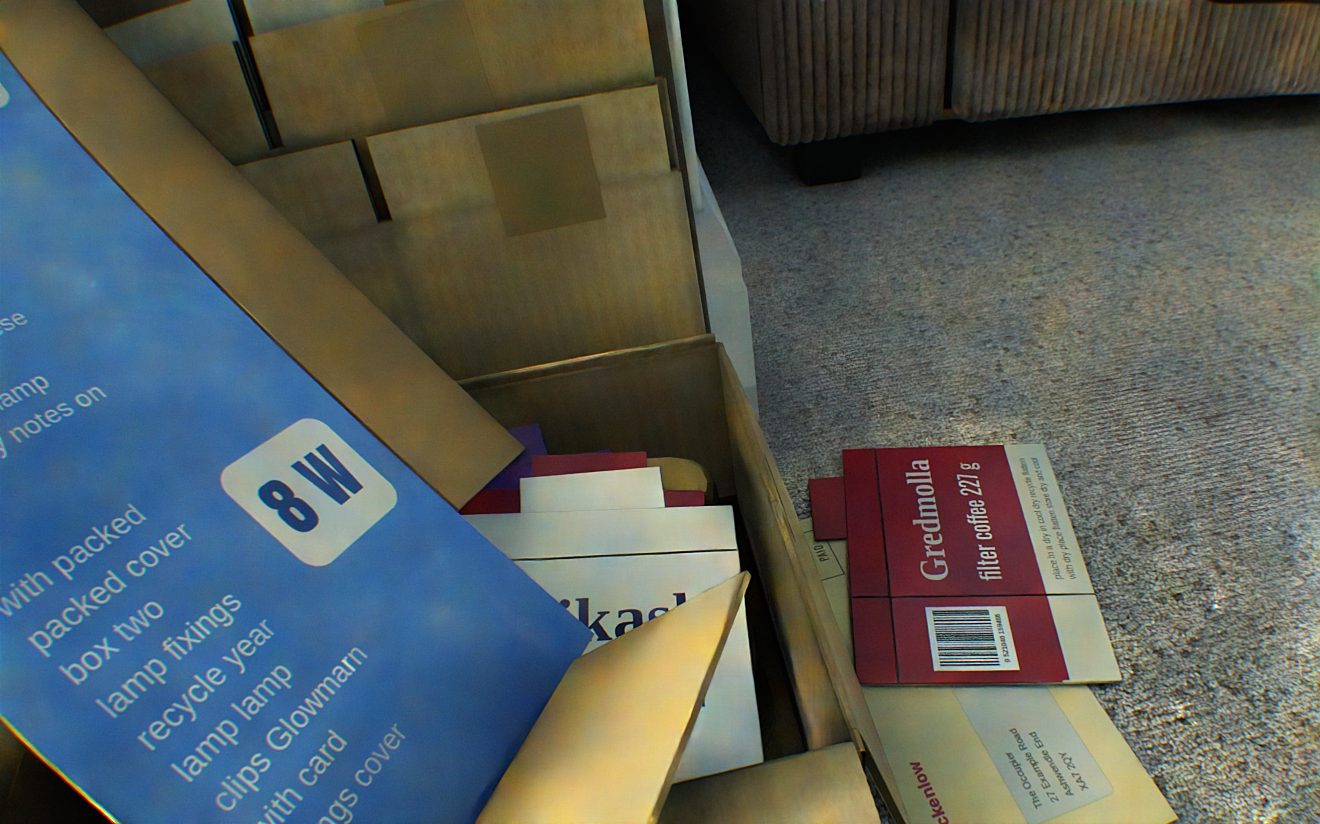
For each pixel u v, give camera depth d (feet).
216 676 0.536
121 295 0.633
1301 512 1.371
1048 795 1.035
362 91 1.057
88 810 0.797
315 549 0.651
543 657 0.764
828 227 2.375
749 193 2.616
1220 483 1.444
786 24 2.174
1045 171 2.578
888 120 2.428
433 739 0.635
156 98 0.934
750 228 2.414
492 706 0.693
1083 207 2.355
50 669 0.455
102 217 0.654
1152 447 1.534
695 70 3.842
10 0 0.715
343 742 0.579
